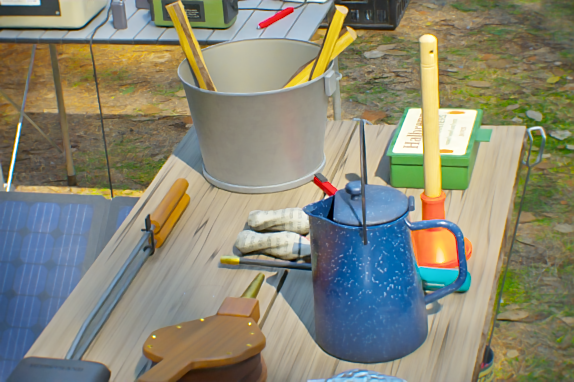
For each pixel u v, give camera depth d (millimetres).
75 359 1684
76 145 4264
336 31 2018
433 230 1857
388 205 1615
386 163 2154
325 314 1661
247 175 2077
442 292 1675
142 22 3346
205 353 1564
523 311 3203
